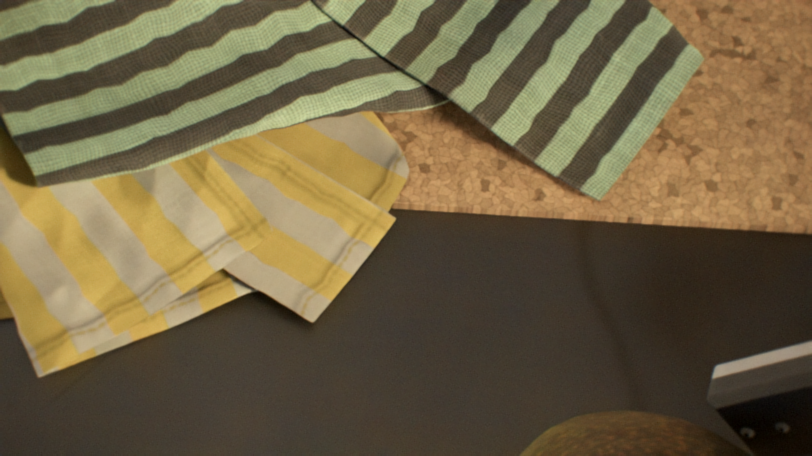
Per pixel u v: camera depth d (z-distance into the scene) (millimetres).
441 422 557
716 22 631
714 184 600
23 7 588
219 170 584
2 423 548
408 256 584
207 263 569
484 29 614
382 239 586
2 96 576
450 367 566
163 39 593
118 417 551
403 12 613
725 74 621
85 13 589
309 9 604
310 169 588
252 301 573
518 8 616
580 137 603
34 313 556
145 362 560
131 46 591
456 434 556
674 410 564
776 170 604
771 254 593
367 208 585
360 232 582
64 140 572
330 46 599
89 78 587
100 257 567
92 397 554
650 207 594
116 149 573
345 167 591
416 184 593
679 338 576
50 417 550
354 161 592
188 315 567
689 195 597
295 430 553
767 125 612
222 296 569
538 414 561
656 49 608
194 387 557
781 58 626
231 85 590
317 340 568
